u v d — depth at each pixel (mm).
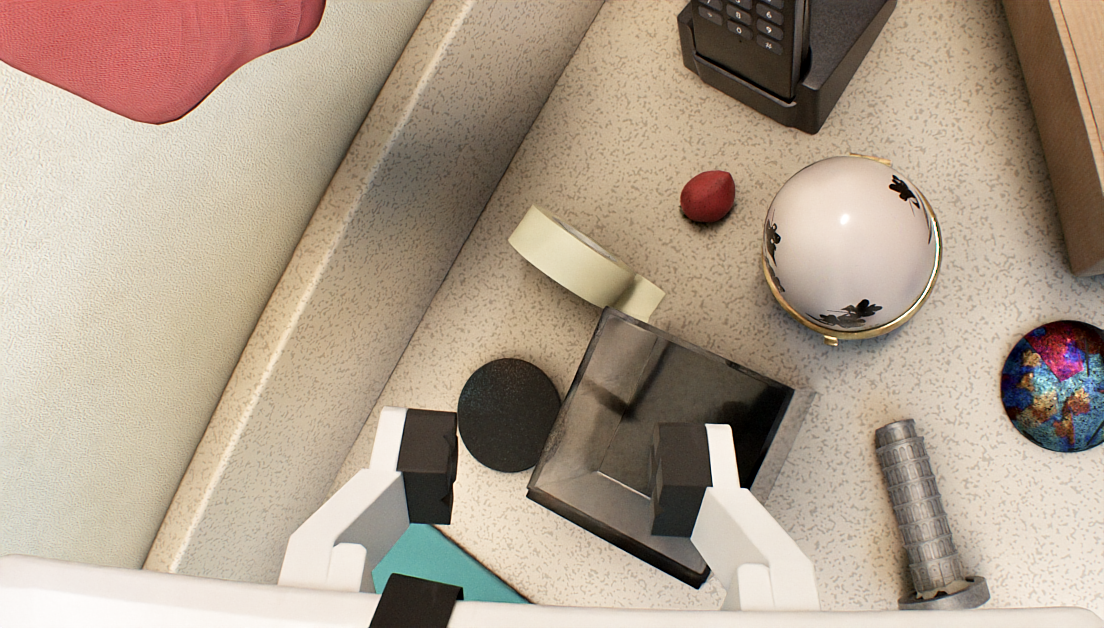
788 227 277
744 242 381
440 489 161
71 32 152
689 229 391
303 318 358
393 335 424
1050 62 287
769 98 361
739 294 380
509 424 404
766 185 379
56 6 146
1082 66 259
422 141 360
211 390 363
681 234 392
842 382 359
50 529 320
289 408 383
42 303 266
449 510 166
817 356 364
